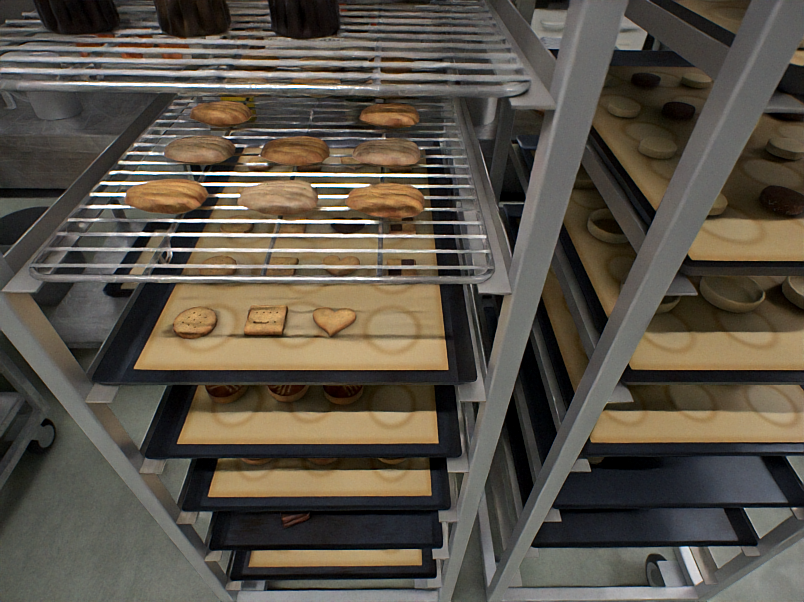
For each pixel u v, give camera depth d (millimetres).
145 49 331
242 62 316
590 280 646
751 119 299
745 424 666
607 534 859
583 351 759
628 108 653
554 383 718
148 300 593
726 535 861
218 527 843
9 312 404
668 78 782
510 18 410
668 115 658
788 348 563
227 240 696
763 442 650
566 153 313
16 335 424
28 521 1240
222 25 358
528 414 859
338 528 858
